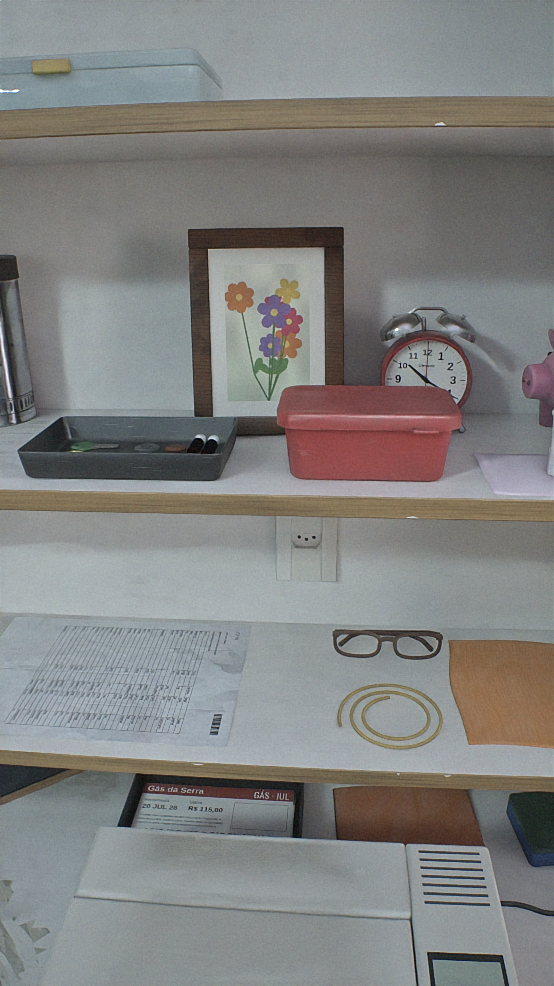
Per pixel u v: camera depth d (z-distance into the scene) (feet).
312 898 2.193
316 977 1.950
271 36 2.305
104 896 2.212
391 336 2.381
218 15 2.293
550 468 2.039
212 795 3.140
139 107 1.620
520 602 3.041
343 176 2.457
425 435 1.970
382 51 2.296
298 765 2.345
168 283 2.647
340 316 2.398
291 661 2.896
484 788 2.306
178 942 2.056
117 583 3.168
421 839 2.919
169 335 2.723
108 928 2.098
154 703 2.649
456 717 2.556
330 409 2.019
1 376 2.564
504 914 2.606
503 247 2.502
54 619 3.206
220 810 3.059
